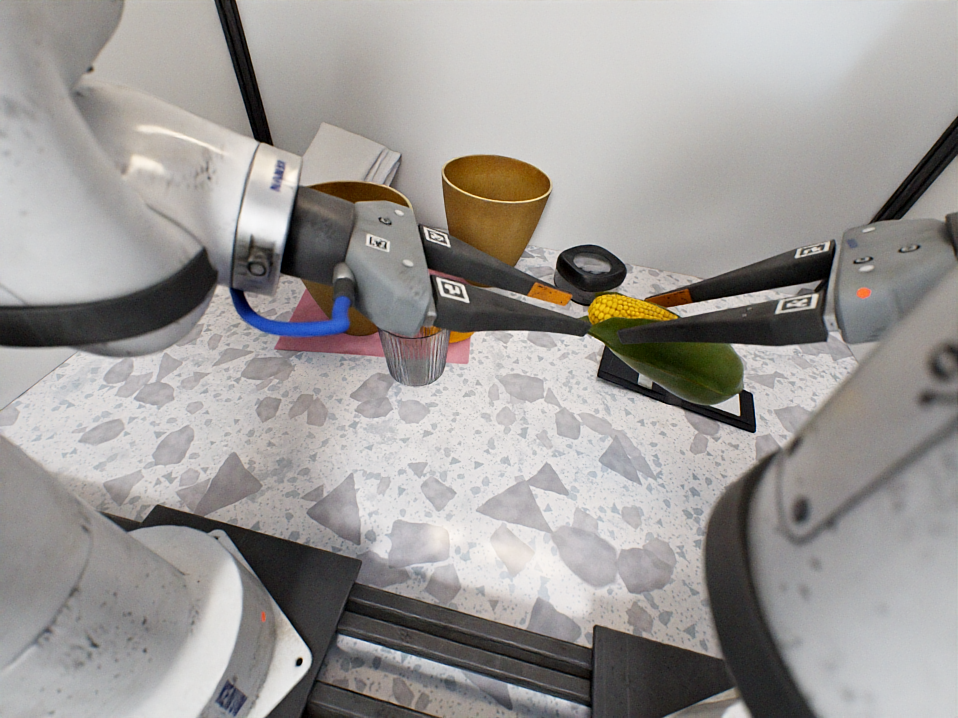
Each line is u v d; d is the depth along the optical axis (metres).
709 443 0.465
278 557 0.315
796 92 0.509
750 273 0.304
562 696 0.290
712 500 0.417
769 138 0.548
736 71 0.508
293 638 0.277
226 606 0.228
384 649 0.310
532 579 0.352
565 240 0.712
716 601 0.091
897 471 0.060
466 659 0.285
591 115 0.574
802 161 0.557
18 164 0.107
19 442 0.400
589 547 0.374
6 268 0.125
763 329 0.236
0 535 0.119
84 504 0.166
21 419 0.418
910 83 0.481
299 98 0.645
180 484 0.384
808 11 0.459
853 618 0.063
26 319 0.139
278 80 0.633
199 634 0.216
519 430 0.457
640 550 0.376
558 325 0.290
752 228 0.631
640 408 0.493
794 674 0.073
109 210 0.130
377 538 0.365
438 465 0.419
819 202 0.587
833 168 0.555
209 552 0.246
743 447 0.465
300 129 0.679
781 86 0.508
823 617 0.068
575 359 0.542
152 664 0.188
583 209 0.668
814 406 0.518
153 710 0.195
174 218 0.168
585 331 0.305
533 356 0.540
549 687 0.279
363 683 0.295
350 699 0.266
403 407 0.466
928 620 0.054
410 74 0.588
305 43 0.590
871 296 0.201
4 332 0.142
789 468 0.087
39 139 0.108
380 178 0.640
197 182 0.178
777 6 0.462
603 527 0.388
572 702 0.297
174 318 0.160
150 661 0.187
